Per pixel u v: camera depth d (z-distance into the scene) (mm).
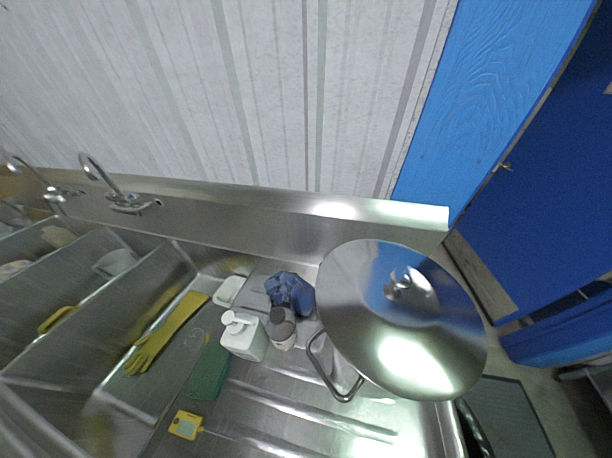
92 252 805
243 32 319
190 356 635
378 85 327
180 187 572
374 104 349
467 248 1513
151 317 708
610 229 645
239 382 361
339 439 294
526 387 878
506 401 836
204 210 581
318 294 272
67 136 614
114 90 453
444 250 1817
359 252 338
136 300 641
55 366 432
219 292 758
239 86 386
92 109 513
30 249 844
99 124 550
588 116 747
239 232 617
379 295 253
